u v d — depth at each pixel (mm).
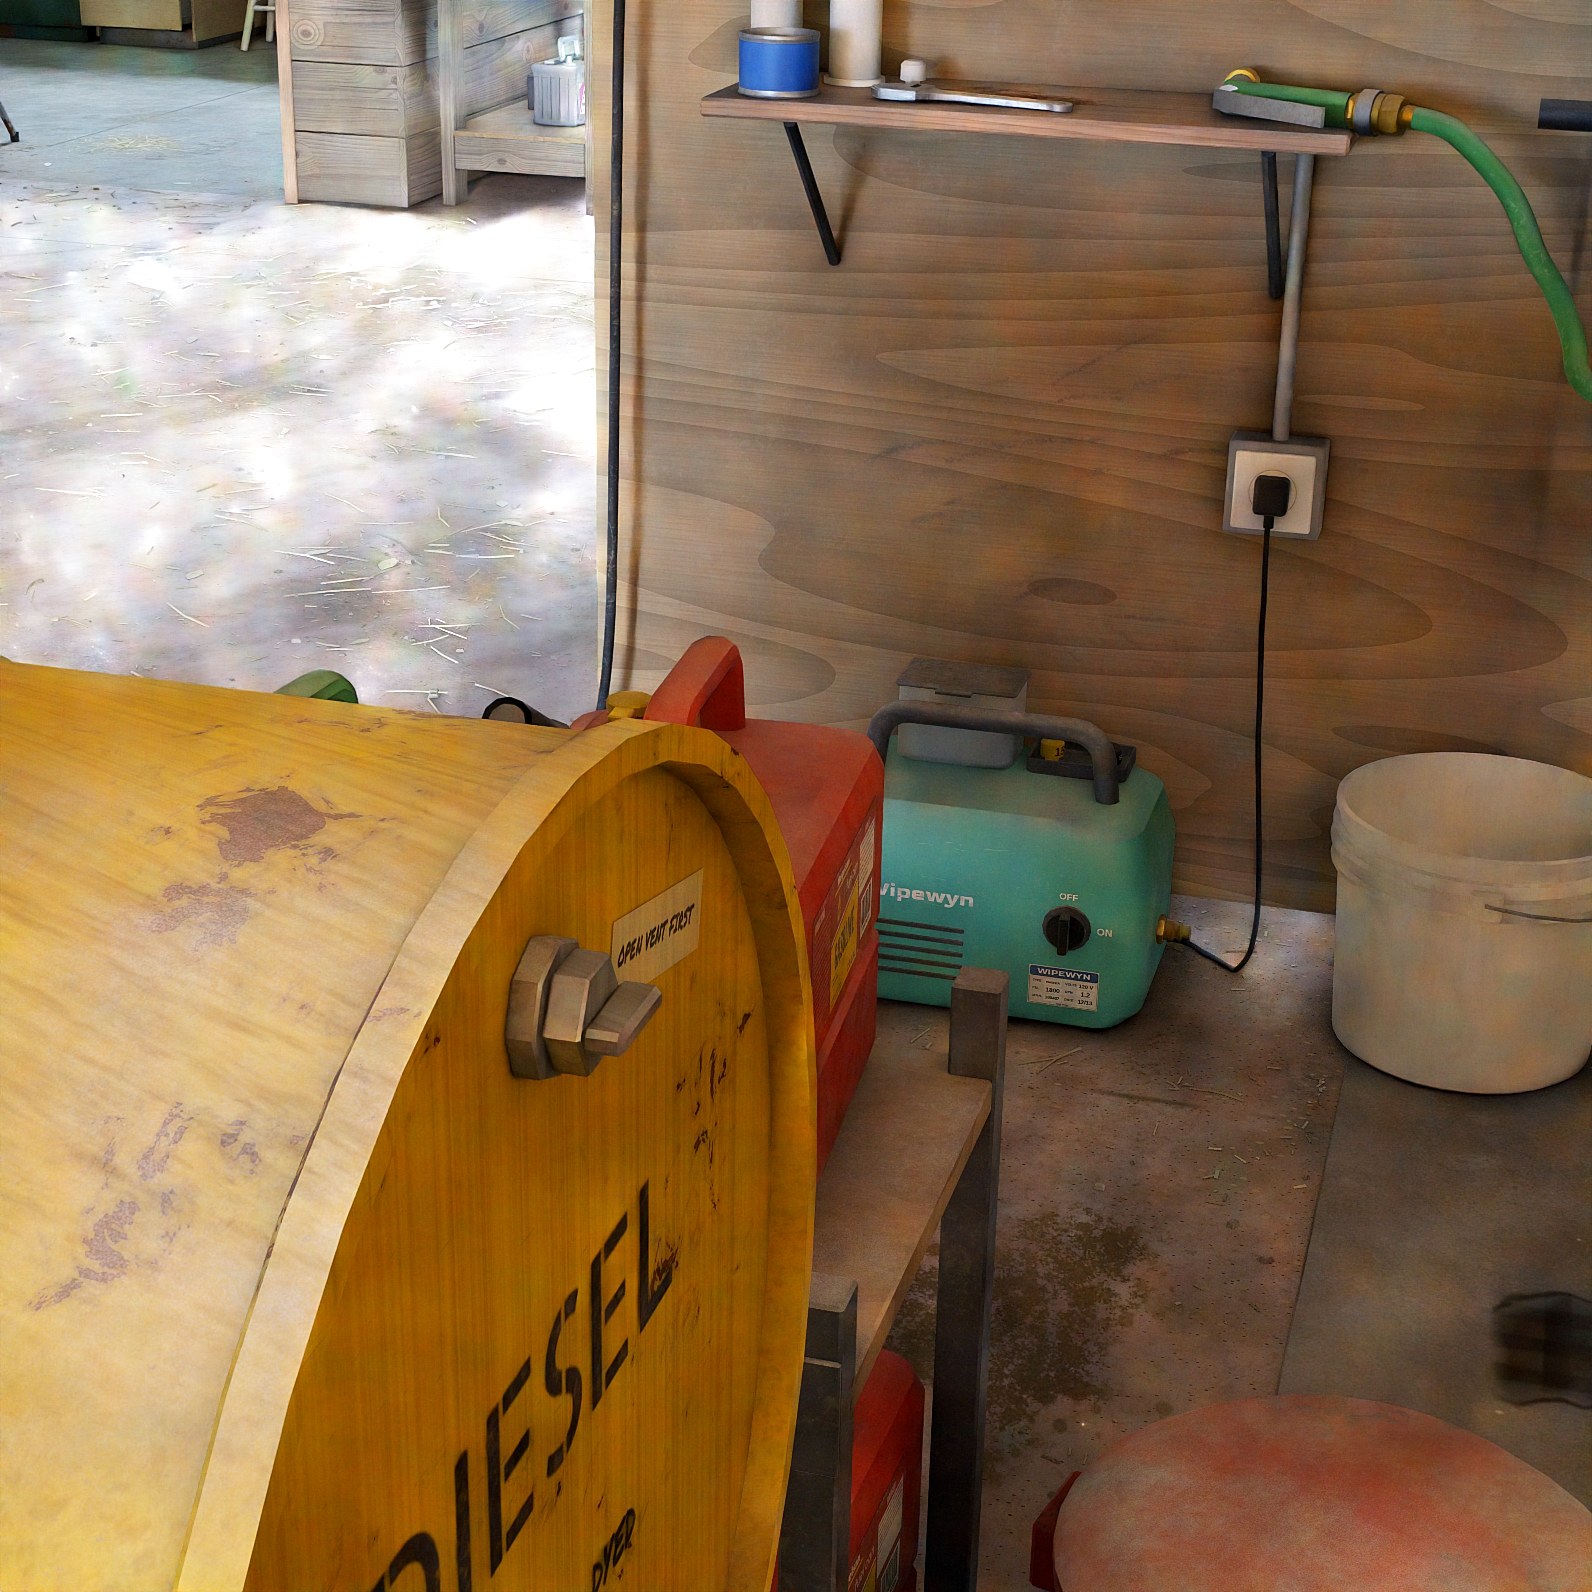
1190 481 2974
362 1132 687
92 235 6963
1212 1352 2379
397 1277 754
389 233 7063
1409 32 2745
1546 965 2750
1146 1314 2432
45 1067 719
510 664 4000
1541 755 2978
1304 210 2807
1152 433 2966
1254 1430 1535
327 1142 687
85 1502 660
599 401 3131
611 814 887
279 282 6471
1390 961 2796
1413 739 3011
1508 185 2544
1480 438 2872
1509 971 2747
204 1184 691
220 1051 715
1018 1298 2451
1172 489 2983
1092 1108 2783
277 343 5883
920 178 2935
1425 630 2963
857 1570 1620
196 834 784
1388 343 2862
